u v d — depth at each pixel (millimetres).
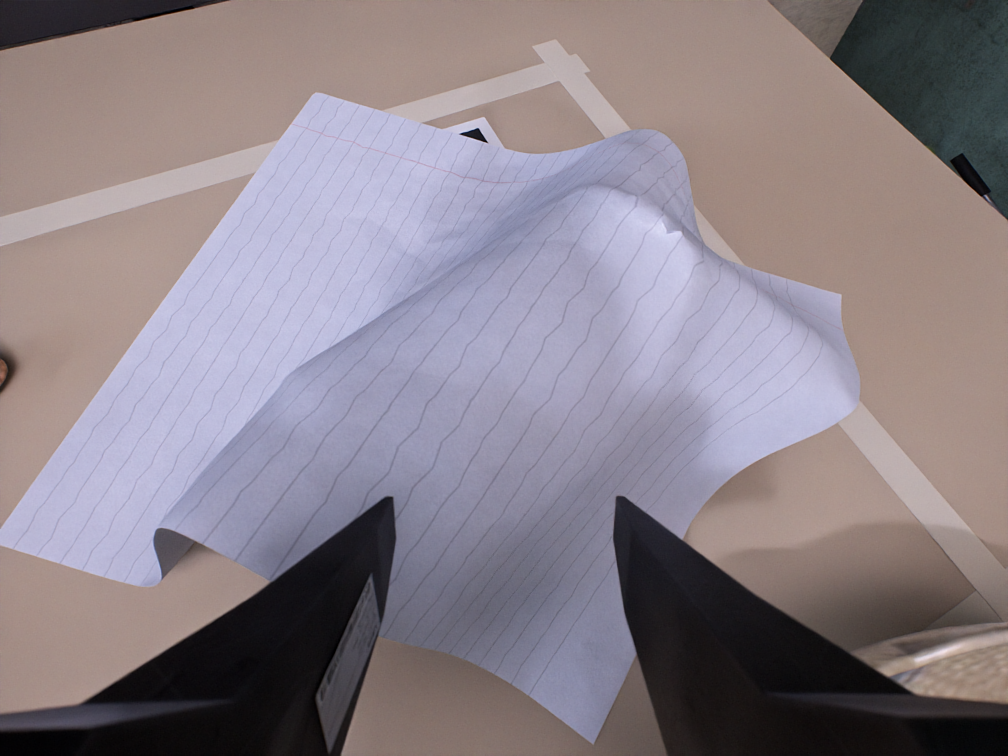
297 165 268
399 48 308
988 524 218
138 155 264
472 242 231
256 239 249
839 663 73
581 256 163
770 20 341
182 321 229
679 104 305
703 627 82
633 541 107
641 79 311
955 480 225
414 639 143
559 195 198
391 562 120
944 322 256
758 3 347
